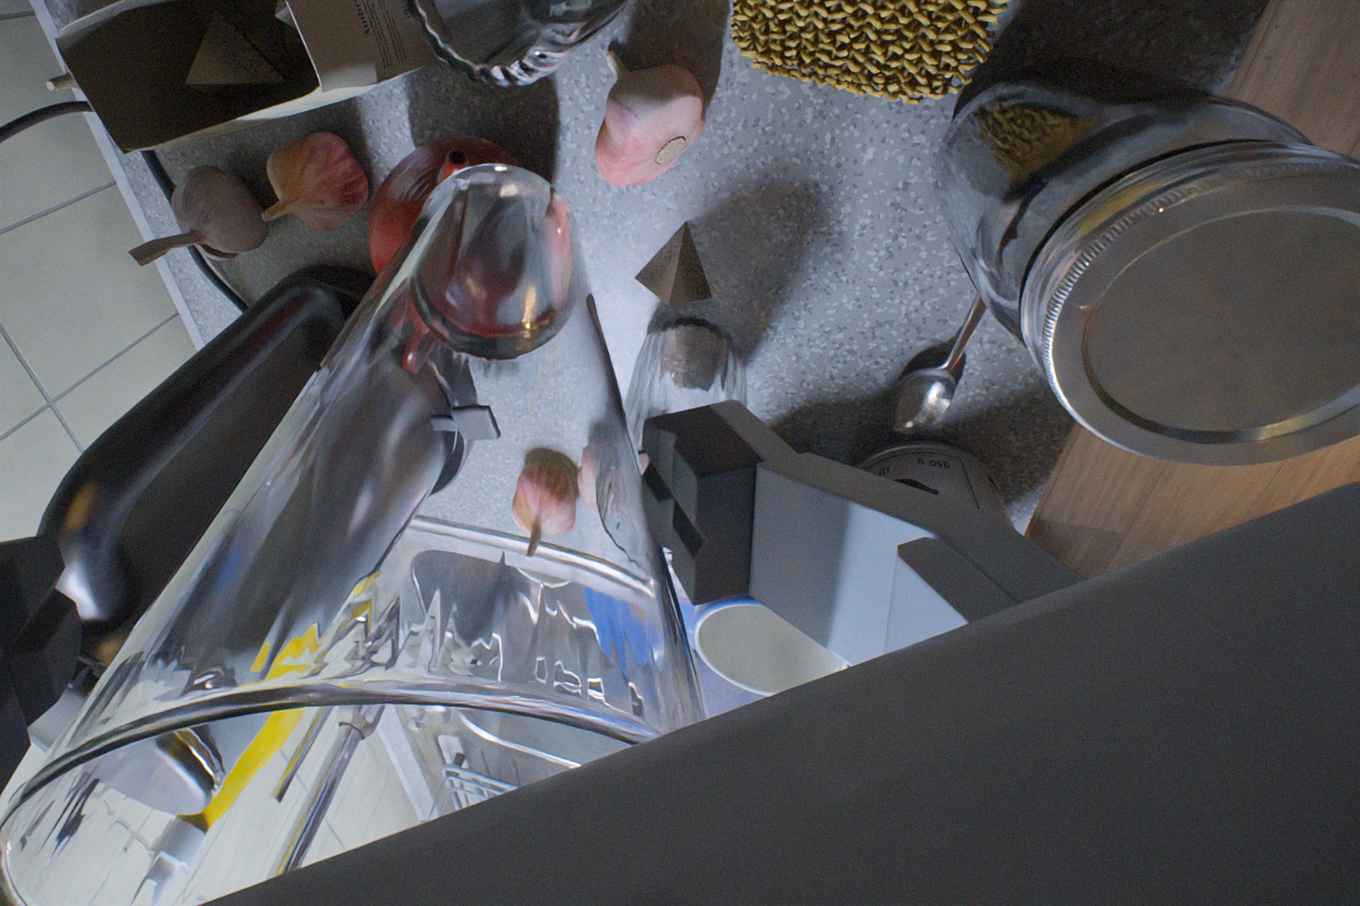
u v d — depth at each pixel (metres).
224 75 0.279
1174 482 1.281
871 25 0.216
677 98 0.227
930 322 0.286
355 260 0.369
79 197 0.364
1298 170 0.111
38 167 0.341
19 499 0.342
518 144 0.299
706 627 0.319
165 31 0.295
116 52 0.271
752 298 0.306
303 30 0.213
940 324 0.285
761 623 0.338
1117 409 0.142
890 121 0.248
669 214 0.296
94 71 0.260
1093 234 0.131
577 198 0.305
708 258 0.302
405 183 0.250
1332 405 0.127
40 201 0.343
